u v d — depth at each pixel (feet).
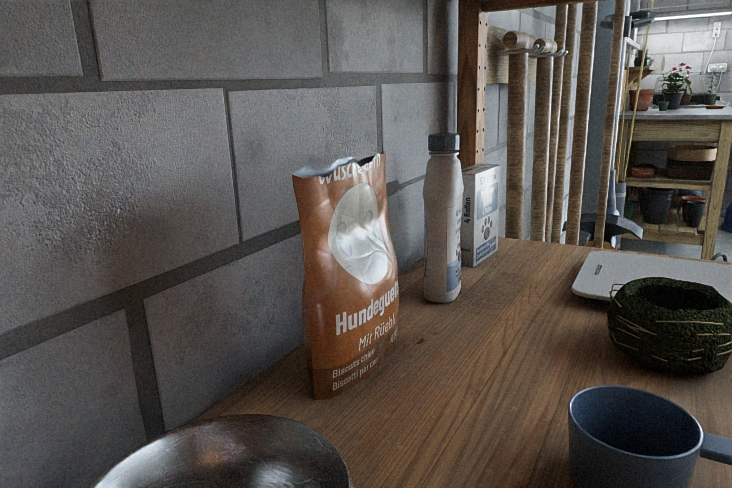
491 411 1.347
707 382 1.439
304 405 1.400
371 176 1.510
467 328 1.804
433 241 1.956
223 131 1.432
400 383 1.487
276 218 1.669
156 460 0.970
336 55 1.859
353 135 2.016
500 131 3.717
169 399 1.369
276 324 1.728
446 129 2.835
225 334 1.524
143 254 1.253
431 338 1.743
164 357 1.340
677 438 1.069
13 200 0.990
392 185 2.344
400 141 2.370
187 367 1.411
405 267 2.568
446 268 1.964
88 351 1.156
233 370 1.571
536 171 4.013
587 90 3.376
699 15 12.093
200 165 1.375
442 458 1.185
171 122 1.281
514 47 3.034
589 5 3.237
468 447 1.217
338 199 1.373
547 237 4.796
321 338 1.372
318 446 0.962
